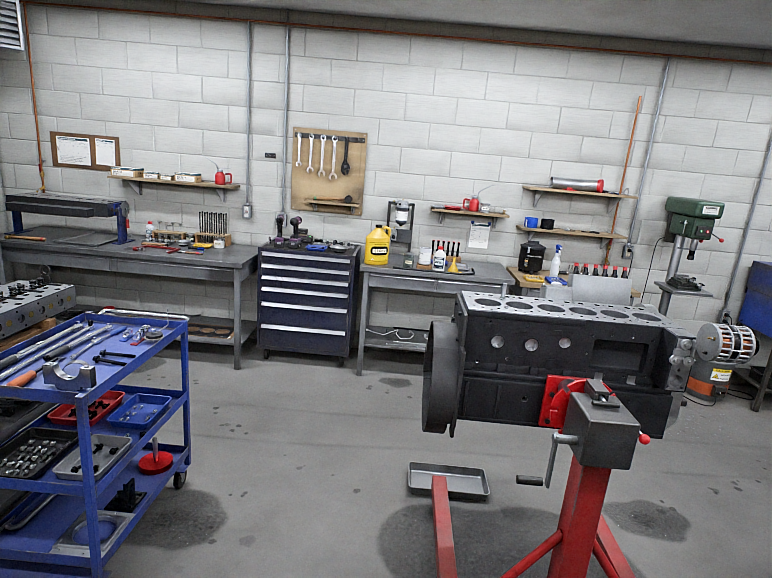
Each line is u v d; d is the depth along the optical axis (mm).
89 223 4296
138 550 2111
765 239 4083
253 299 4417
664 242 4125
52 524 1949
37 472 1732
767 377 3842
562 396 1634
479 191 4012
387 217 4102
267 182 4134
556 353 1839
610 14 3218
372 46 3820
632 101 3845
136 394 2303
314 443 2989
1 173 4211
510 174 4032
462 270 3793
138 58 3918
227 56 3886
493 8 3305
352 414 3358
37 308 2170
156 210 4238
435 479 2469
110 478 1771
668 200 3949
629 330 1803
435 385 1788
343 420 3273
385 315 4403
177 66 3923
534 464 2972
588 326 1806
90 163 4149
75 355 1902
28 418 2075
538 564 2223
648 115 3868
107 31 3874
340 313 3893
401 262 3918
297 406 3399
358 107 3944
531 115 3904
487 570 2166
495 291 3711
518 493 2695
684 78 3786
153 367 3785
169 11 3817
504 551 2281
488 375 1854
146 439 2012
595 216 4094
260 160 4091
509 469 2901
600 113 3878
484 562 2208
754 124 3852
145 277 4405
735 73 3761
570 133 3927
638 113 3870
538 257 3939
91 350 1993
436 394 1791
